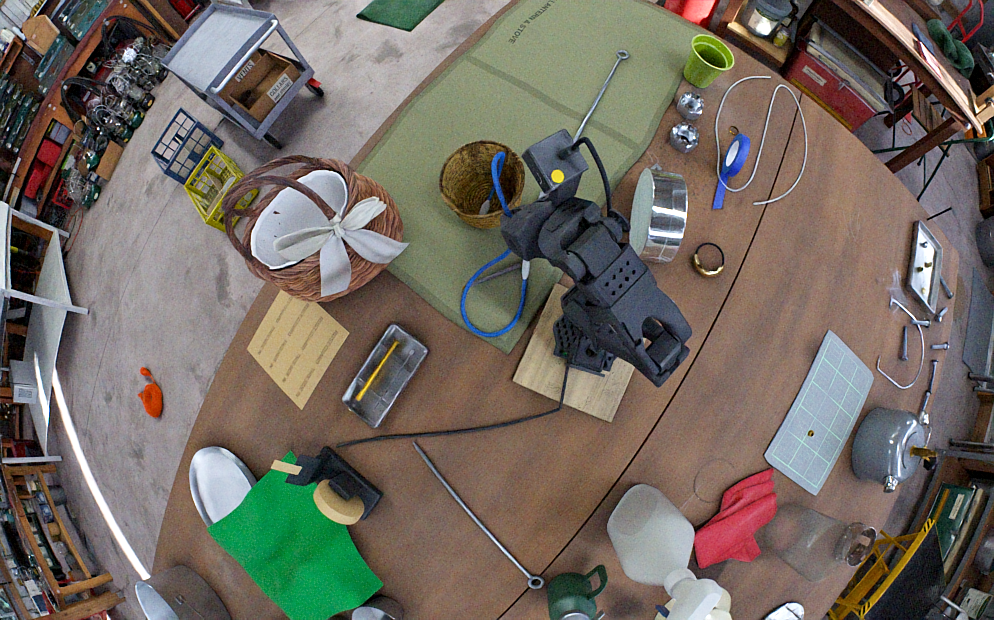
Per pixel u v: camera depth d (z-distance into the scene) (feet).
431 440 1.701
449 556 1.548
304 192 1.193
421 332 1.827
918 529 3.023
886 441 1.315
